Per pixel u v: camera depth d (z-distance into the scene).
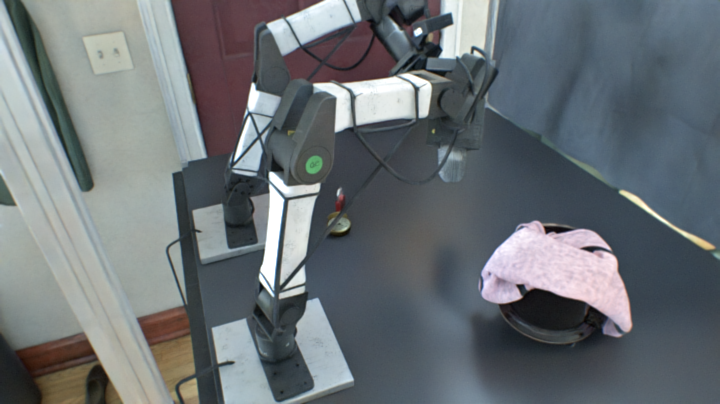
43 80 1.355
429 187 1.328
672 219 1.144
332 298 0.997
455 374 0.835
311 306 0.956
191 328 0.949
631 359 0.843
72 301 0.225
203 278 1.062
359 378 0.837
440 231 1.166
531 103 1.550
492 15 1.590
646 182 1.210
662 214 1.168
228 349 0.876
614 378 0.813
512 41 1.549
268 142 0.697
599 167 1.356
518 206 1.238
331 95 0.632
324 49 1.689
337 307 0.976
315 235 1.173
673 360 0.837
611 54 1.217
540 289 0.799
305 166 0.654
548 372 0.830
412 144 1.539
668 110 1.106
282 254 0.662
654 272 1.020
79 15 1.374
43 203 0.201
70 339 1.934
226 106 1.674
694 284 0.985
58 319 1.879
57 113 1.427
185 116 1.625
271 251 0.743
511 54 1.569
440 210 1.238
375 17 0.989
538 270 0.769
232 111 1.691
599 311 0.839
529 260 0.787
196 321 0.963
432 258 1.087
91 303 0.235
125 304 0.252
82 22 1.386
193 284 1.052
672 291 0.972
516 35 1.524
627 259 1.057
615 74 1.226
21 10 1.268
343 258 1.099
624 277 1.011
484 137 1.560
